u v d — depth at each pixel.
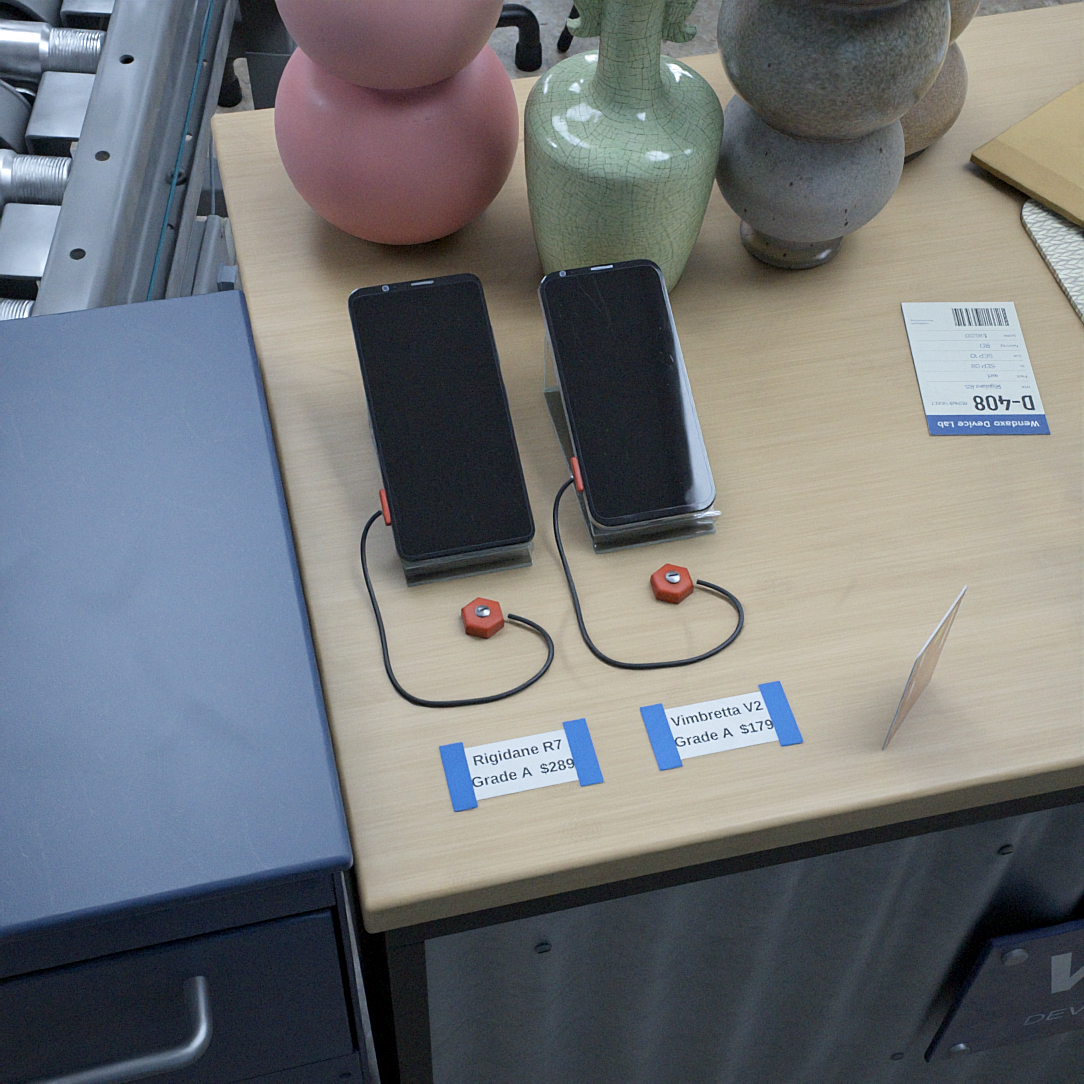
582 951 0.963
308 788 0.764
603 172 0.929
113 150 1.361
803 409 0.984
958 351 1.016
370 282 1.037
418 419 0.902
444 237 1.065
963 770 0.836
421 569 0.902
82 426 0.894
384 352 0.910
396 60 0.917
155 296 1.535
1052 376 1.007
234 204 1.077
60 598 0.825
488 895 0.798
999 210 1.098
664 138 0.935
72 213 1.320
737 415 0.979
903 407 0.987
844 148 0.970
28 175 1.381
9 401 0.903
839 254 1.067
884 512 0.937
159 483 0.872
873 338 1.022
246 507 0.864
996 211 1.097
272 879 0.739
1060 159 1.106
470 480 0.896
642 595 0.896
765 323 1.027
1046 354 1.018
